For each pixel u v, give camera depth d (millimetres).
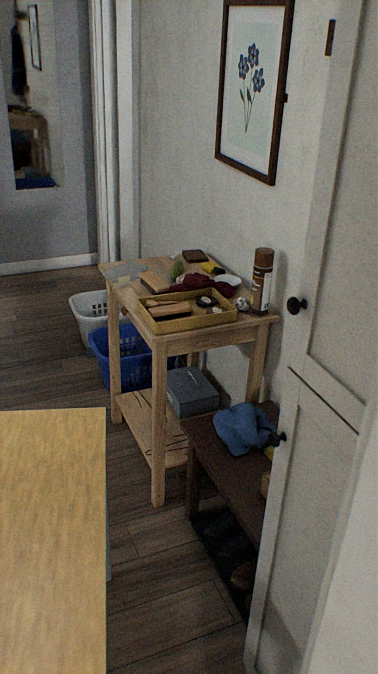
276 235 1971
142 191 3218
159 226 3053
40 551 1186
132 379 2919
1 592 1097
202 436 1954
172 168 2748
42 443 1484
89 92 3803
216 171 2316
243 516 1646
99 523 1259
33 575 1134
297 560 1238
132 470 2436
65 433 1523
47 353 3237
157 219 3064
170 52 2542
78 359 3194
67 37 3592
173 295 2027
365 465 514
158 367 1927
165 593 1920
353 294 912
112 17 3549
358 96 824
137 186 3229
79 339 3389
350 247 900
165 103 2694
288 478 1216
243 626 1824
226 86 2104
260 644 1511
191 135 2482
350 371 953
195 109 2401
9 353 3221
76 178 4044
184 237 2752
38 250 4184
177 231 2823
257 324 1978
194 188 2547
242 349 2366
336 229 925
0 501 1303
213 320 1906
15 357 3187
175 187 2752
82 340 3365
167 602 1890
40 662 980
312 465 1116
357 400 936
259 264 1898
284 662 1388
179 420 2476
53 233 4168
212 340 1977
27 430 1528
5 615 1055
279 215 1931
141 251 3418
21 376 3025
